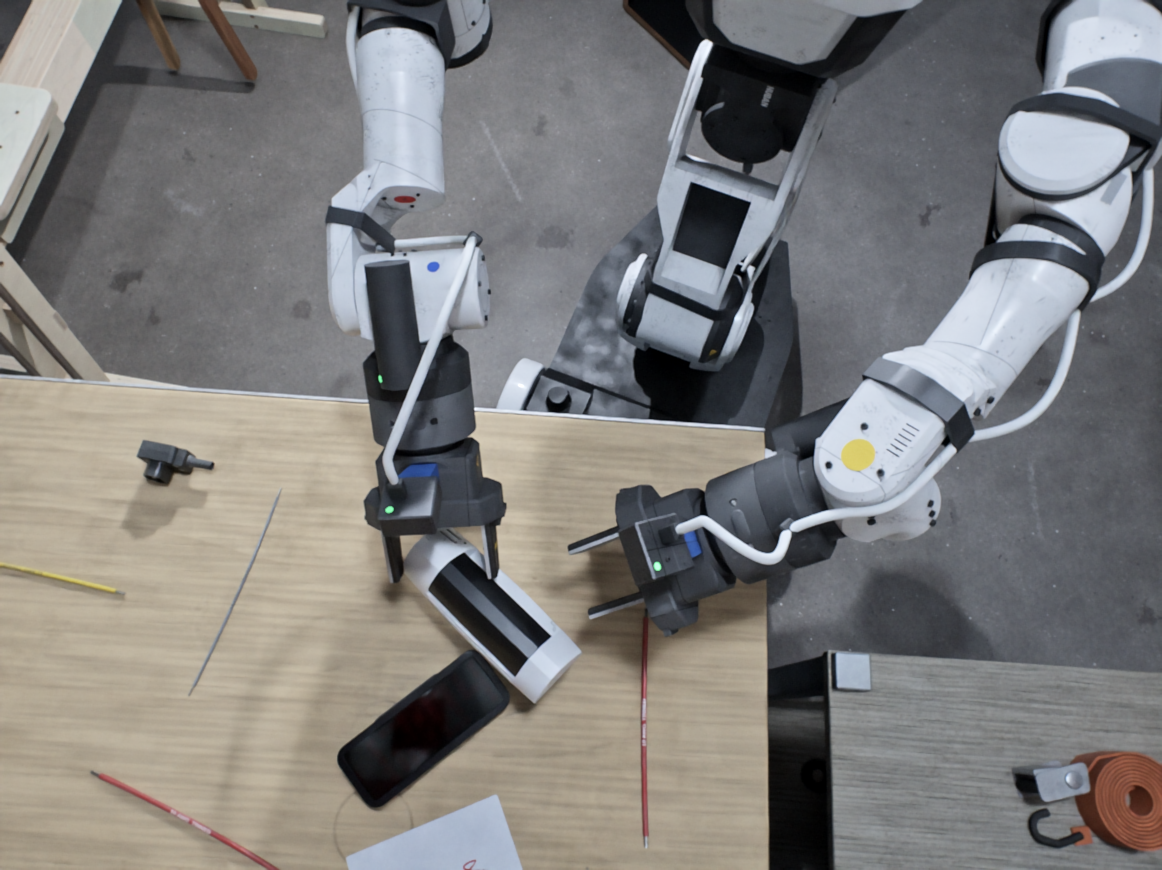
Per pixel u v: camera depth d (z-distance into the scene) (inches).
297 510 34.63
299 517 34.53
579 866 30.36
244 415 35.99
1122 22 23.05
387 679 32.44
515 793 31.15
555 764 31.51
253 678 32.36
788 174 40.84
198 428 35.75
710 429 36.16
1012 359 23.00
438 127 26.92
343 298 25.80
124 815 30.64
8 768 31.10
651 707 32.26
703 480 35.37
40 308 61.85
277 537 34.23
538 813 30.93
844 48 32.28
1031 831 35.01
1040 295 22.68
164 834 30.46
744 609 33.58
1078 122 22.13
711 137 41.44
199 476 35.04
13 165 55.32
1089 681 37.34
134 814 30.66
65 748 31.38
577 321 69.70
